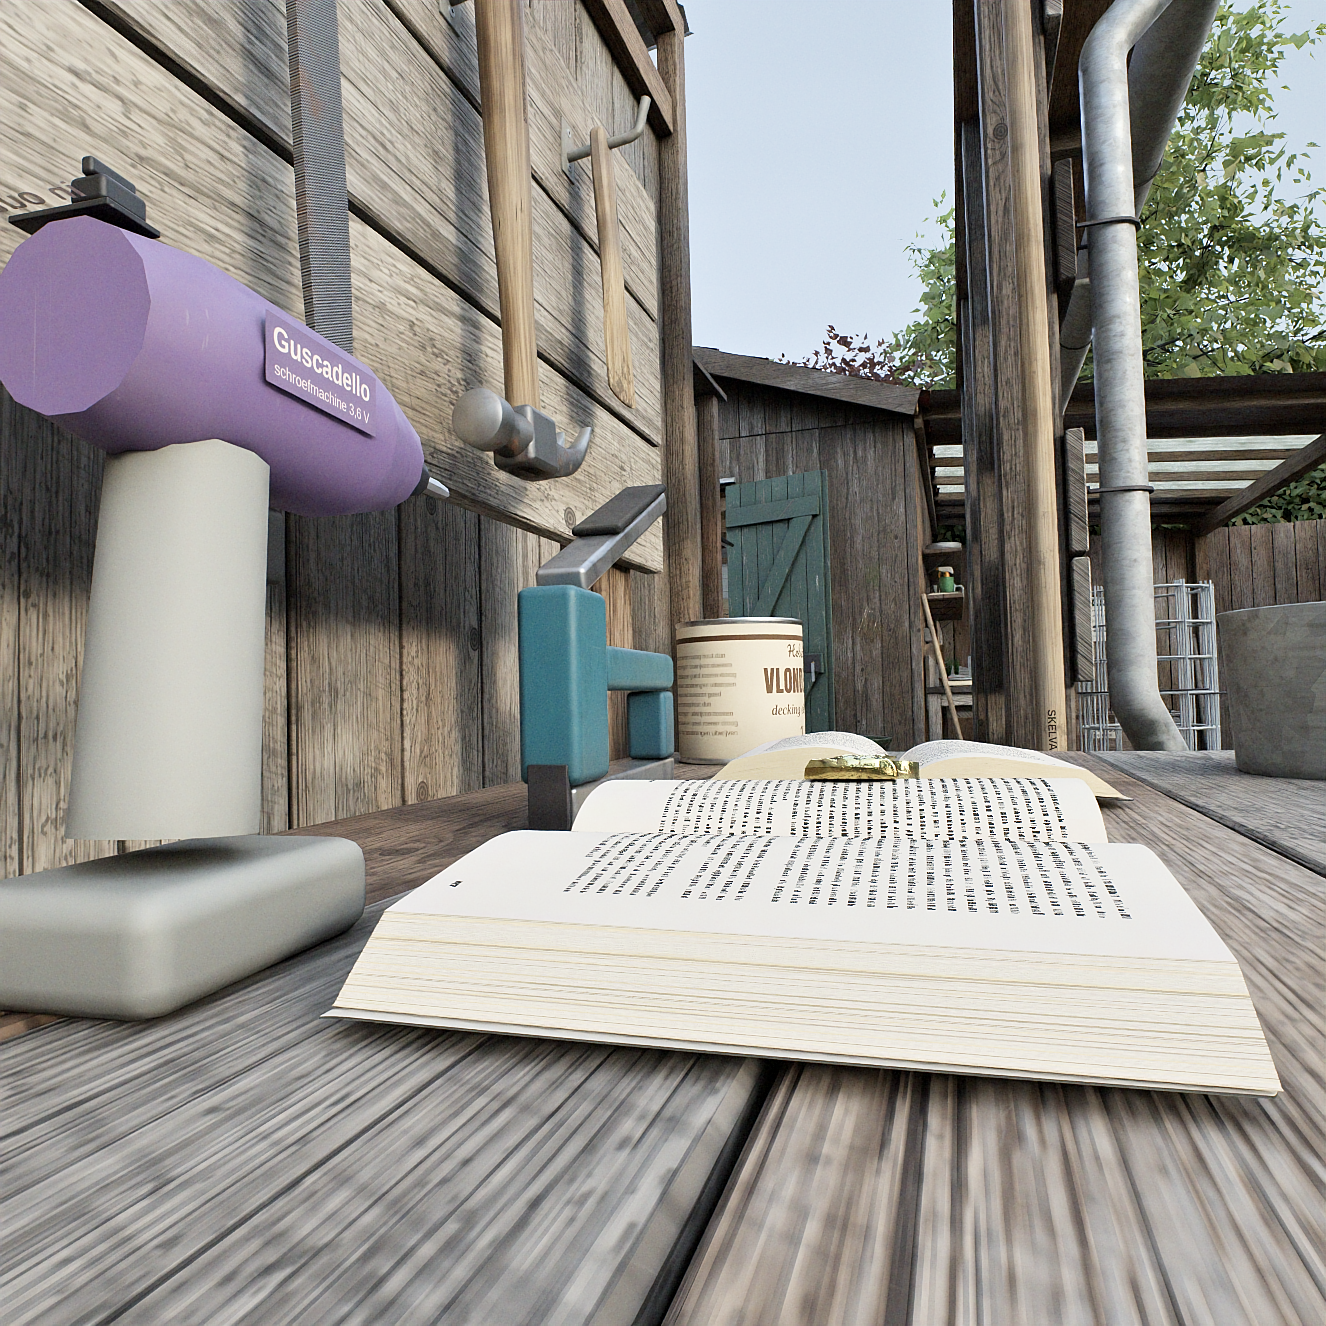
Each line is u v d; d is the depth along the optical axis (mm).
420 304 489
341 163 350
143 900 158
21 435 501
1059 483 959
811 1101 124
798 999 136
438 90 511
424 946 159
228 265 358
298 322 216
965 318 2587
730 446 4884
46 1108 126
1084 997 127
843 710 4646
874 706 4594
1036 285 882
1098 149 967
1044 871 166
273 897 185
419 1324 80
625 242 808
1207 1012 122
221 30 356
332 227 341
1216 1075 114
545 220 645
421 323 489
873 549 4615
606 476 746
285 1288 86
